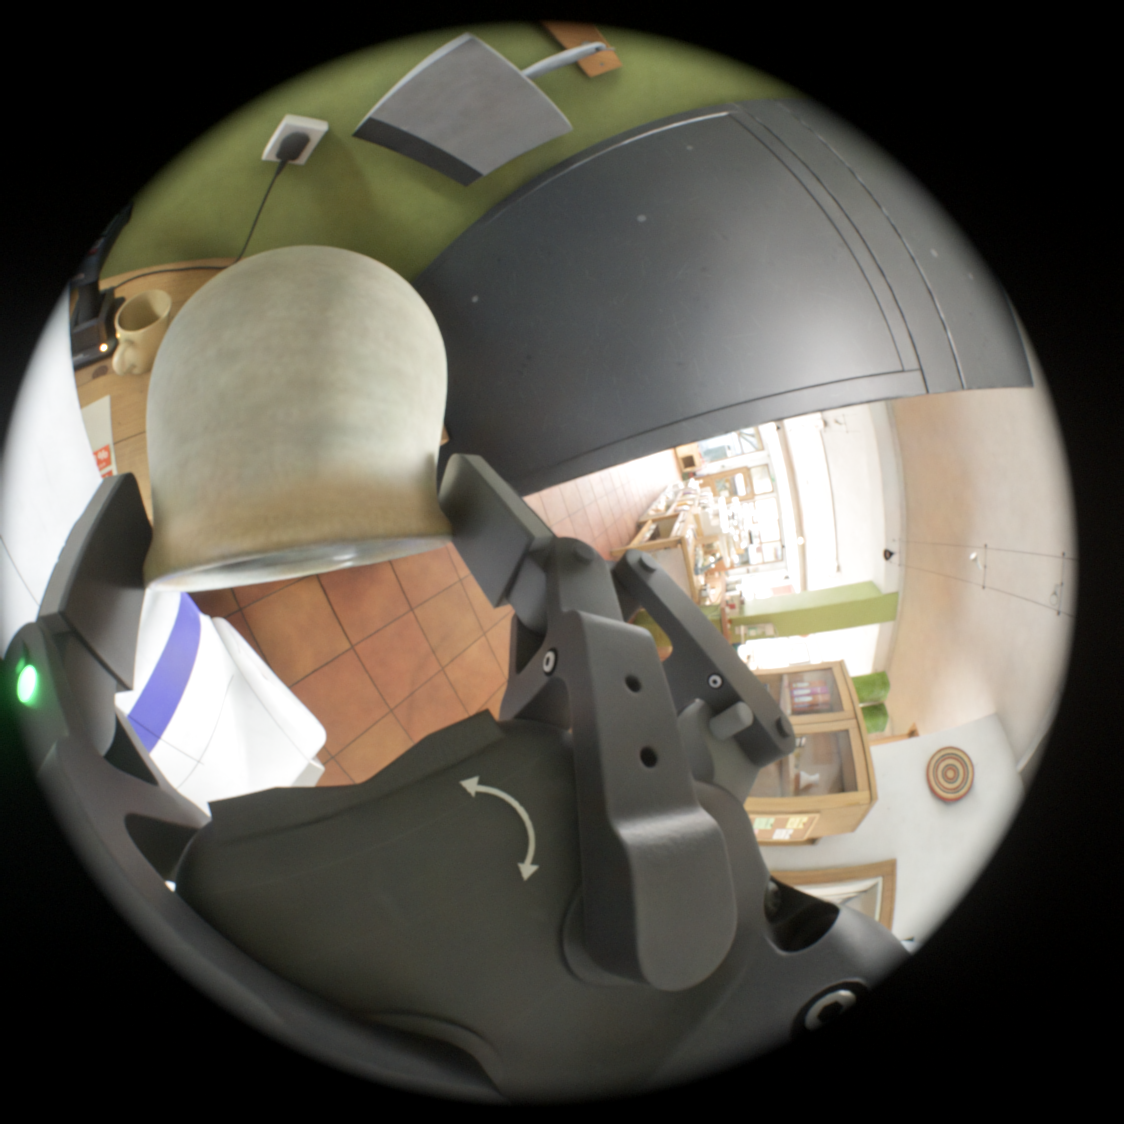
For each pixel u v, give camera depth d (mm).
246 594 784
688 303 298
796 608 2310
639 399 398
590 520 2934
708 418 356
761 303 244
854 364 206
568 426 474
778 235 172
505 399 511
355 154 124
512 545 62
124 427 121
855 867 363
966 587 643
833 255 140
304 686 896
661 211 235
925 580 1158
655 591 61
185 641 105
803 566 5888
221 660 137
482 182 277
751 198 154
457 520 78
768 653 5630
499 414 531
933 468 869
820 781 787
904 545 1451
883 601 1712
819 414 2842
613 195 248
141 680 64
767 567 8840
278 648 848
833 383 236
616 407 421
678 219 232
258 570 80
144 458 154
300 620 936
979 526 487
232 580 70
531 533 60
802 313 218
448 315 491
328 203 198
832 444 2732
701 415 360
